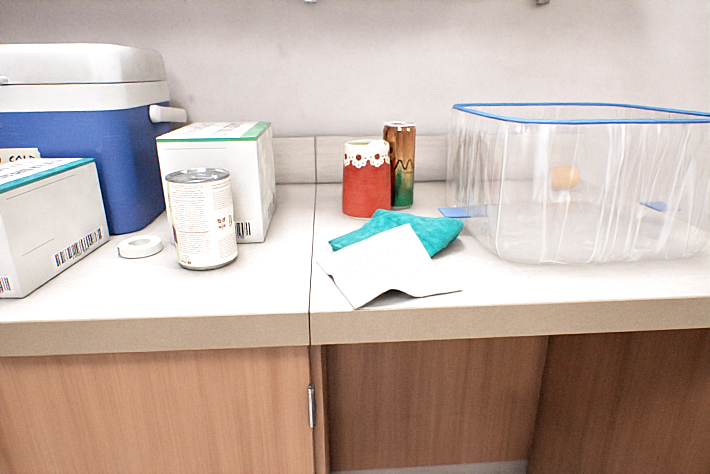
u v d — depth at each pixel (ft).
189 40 3.053
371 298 1.589
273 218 2.570
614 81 3.327
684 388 2.413
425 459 4.300
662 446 2.585
